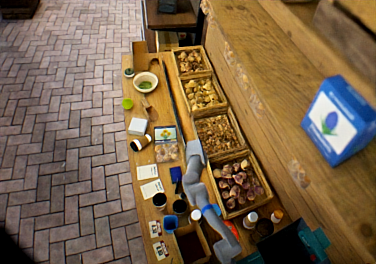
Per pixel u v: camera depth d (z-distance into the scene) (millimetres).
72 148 1520
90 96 2004
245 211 1006
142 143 1114
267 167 1209
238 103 1493
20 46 2070
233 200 1017
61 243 949
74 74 2129
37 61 2033
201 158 924
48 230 971
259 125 1273
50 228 987
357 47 436
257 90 716
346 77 438
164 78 1634
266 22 1100
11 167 1152
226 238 579
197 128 1358
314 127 589
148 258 696
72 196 1226
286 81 786
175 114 1376
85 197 1264
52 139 1492
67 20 2749
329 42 504
